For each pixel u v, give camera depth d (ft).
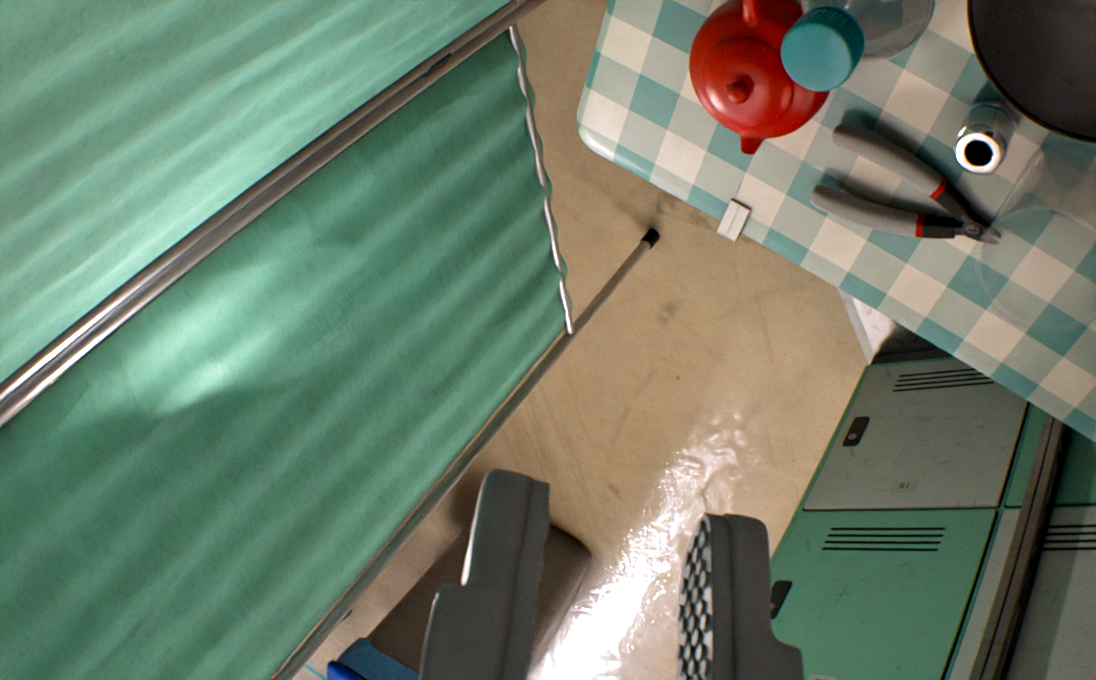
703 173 2.333
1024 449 3.658
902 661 3.133
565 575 7.964
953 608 3.206
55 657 2.781
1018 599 2.984
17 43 1.285
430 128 3.842
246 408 3.314
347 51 2.763
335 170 3.466
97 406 2.784
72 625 2.832
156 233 2.600
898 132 2.001
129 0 1.455
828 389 5.801
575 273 6.334
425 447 4.281
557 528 8.269
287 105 2.662
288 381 3.466
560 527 8.235
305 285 3.435
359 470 3.918
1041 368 2.142
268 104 2.558
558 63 5.405
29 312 2.244
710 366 6.204
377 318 3.835
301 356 3.498
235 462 3.328
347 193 3.523
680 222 5.640
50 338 2.521
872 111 2.004
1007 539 3.330
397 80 3.553
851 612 3.443
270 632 3.632
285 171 3.177
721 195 2.344
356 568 4.036
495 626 0.449
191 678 3.294
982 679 2.783
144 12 1.529
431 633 0.442
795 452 6.263
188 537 3.179
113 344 2.804
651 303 6.144
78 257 2.200
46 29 1.322
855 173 2.116
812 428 6.059
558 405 7.248
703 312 5.962
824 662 3.310
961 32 1.797
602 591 8.519
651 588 8.090
